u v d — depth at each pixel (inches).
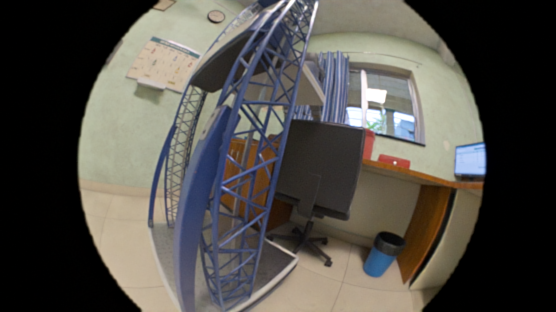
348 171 20.81
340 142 21.51
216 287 6.04
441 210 11.03
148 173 30.55
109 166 13.66
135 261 6.46
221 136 5.62
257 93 23.06
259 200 38.25
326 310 11.19
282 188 27.39
